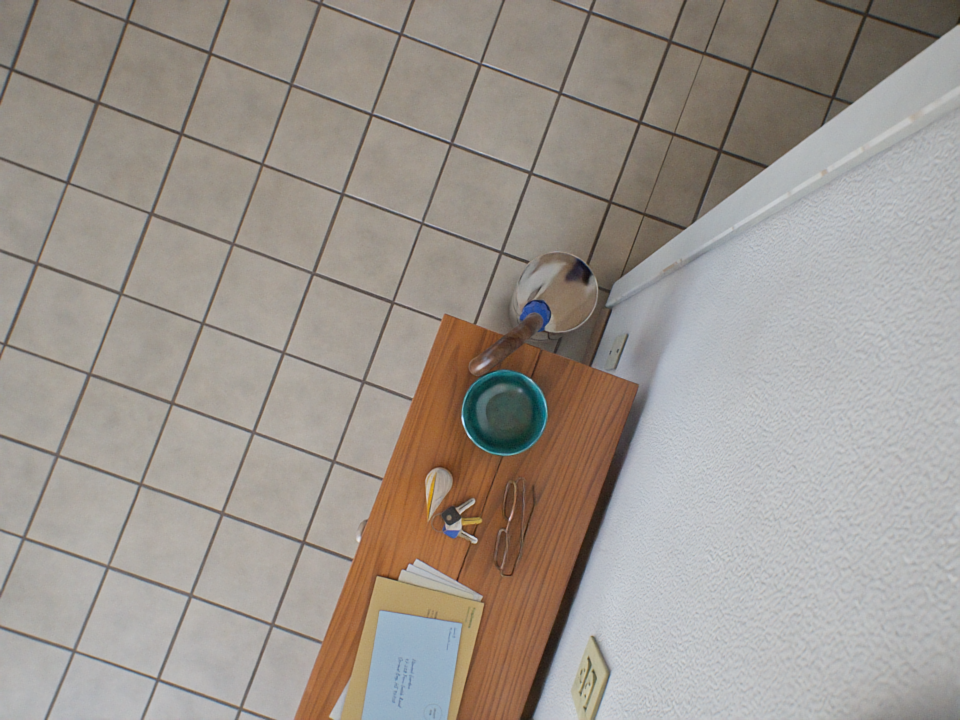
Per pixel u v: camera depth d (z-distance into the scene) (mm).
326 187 1872
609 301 1814
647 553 821
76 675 1848
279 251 1867
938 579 362
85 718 1846
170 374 1862
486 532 1078
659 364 1094
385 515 1078
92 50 1876
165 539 1854
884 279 520
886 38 1878
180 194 1870
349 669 1074
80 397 1862
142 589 1852
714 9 1879
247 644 1850
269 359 1863
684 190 1871
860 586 419
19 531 1854
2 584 1852
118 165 1871
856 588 422
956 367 407
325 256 1867
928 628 357
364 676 1069
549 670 1087
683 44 1878
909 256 499
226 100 1874
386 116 1873
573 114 1874
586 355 1843
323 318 1864
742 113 1875
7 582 1852
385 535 1078
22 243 1867
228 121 1873
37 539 1854
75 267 1866
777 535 536
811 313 619
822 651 433
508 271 1867
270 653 1849
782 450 578
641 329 1336
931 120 539
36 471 1857
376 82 1875
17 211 1868
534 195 1871
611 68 1877
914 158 546
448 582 1074
